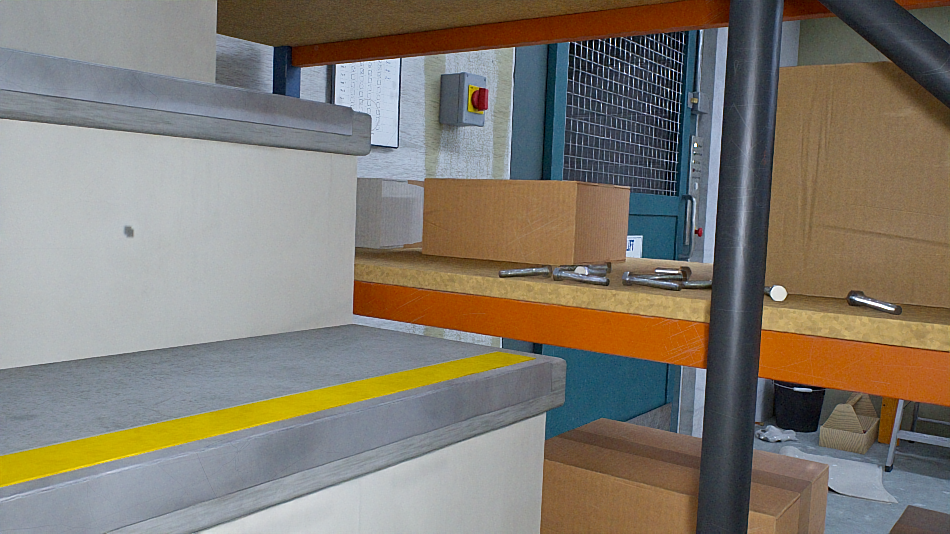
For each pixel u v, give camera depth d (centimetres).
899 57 46.5
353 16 131.4
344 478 45.7
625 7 118.2
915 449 409.7
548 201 96.3
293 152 71.9
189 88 60.7
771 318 61.5
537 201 97.1
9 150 52.7
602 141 383.6
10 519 30.8
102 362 56.4
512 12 124.3
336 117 72.9
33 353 55.0
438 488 55.8
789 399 433.3
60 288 56.1
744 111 51.1
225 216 66.6
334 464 44.9
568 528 92.4
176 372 54.2
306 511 46.0
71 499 32.7
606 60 380.8
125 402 46.0
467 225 102.7
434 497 55.5
